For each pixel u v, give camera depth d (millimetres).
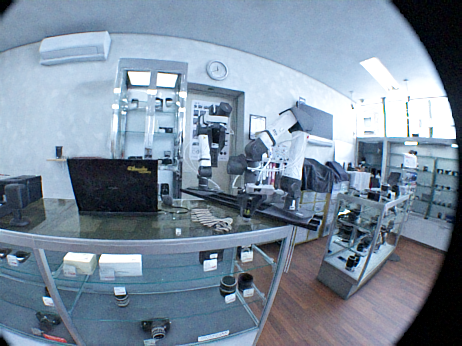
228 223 551
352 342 557
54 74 1313
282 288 1284
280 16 1120
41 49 1052
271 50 1735
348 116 2581
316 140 2237
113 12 1092
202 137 1028
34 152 1371
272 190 521
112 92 1547
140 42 1531
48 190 1471
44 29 997
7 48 968
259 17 1196
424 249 1160
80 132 1511
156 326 613
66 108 1426
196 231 539
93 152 1579
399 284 855
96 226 497
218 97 2121
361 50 1172
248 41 1628
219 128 702
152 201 617
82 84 1437
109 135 1583
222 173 2270
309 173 1926
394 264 1175
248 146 613
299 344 691
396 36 689
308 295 1138
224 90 1946
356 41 1075
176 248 470
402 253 1310
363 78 1706
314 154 2377
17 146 1288
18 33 851
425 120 1899
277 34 1403
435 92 962
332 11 842
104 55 1373
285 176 669
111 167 522
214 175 2243
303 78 2163
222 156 2238
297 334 775
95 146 1577
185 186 2159
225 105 722
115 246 422
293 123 594
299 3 893
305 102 2216
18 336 318
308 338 719
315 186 1952
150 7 1109
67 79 1374
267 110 2049
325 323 802
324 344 631
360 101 2427
